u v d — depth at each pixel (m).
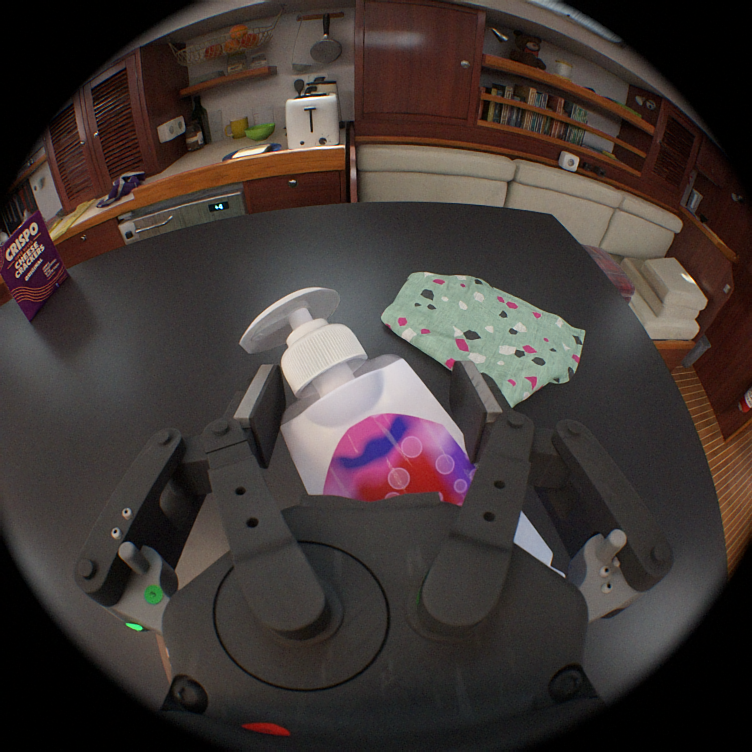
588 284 0.454
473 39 0.630
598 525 0.059
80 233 0.738
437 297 0.391
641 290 1.172
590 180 1.041
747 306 0.903
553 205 1.147
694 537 0.199
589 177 1.082
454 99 0.863
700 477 0.245
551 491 0.086
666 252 1.290
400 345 0.359
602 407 0.314
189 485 0.082
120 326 0.377
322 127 0.730
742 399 0.951
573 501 0.081
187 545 0.221
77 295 0.434
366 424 0.111
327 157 0.746
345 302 0.399
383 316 0.368
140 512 0.056
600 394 0.325
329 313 0.145
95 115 0.516
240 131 1.011
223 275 0.436
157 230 0.832
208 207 0.814
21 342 0.362
